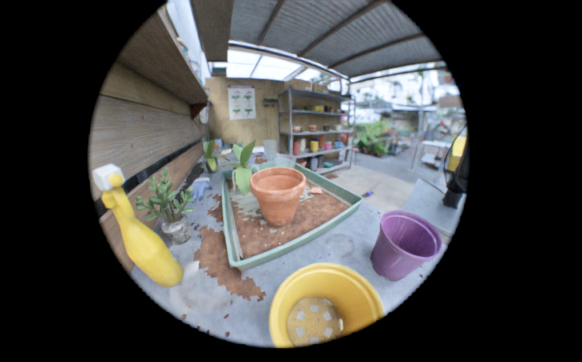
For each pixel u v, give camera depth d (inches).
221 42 39.43
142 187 10.02
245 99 76.49
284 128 93.75
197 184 20.94
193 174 26.75
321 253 8.88
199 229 11.40
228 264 7.95
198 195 18.01
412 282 4.23
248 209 15.10
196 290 5.42
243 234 11.04
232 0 20.11
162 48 7.39
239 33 53.25
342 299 4.22
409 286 4.09
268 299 5.53
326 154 119.66
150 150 13.71
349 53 66.38
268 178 14.89
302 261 8.35
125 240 3.76
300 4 33.58
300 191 10.83
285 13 39.56
